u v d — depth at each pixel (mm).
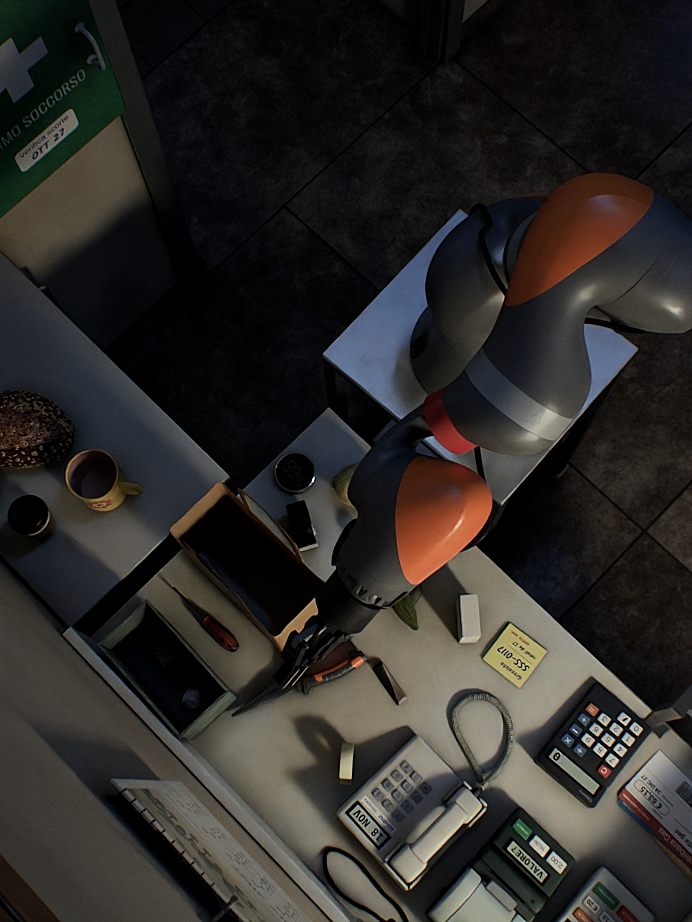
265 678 2010
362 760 1972
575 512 2953
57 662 1594
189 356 3078
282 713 1995
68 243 2487
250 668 2015
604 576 2910
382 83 3277
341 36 3318
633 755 1967
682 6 3324
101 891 811
